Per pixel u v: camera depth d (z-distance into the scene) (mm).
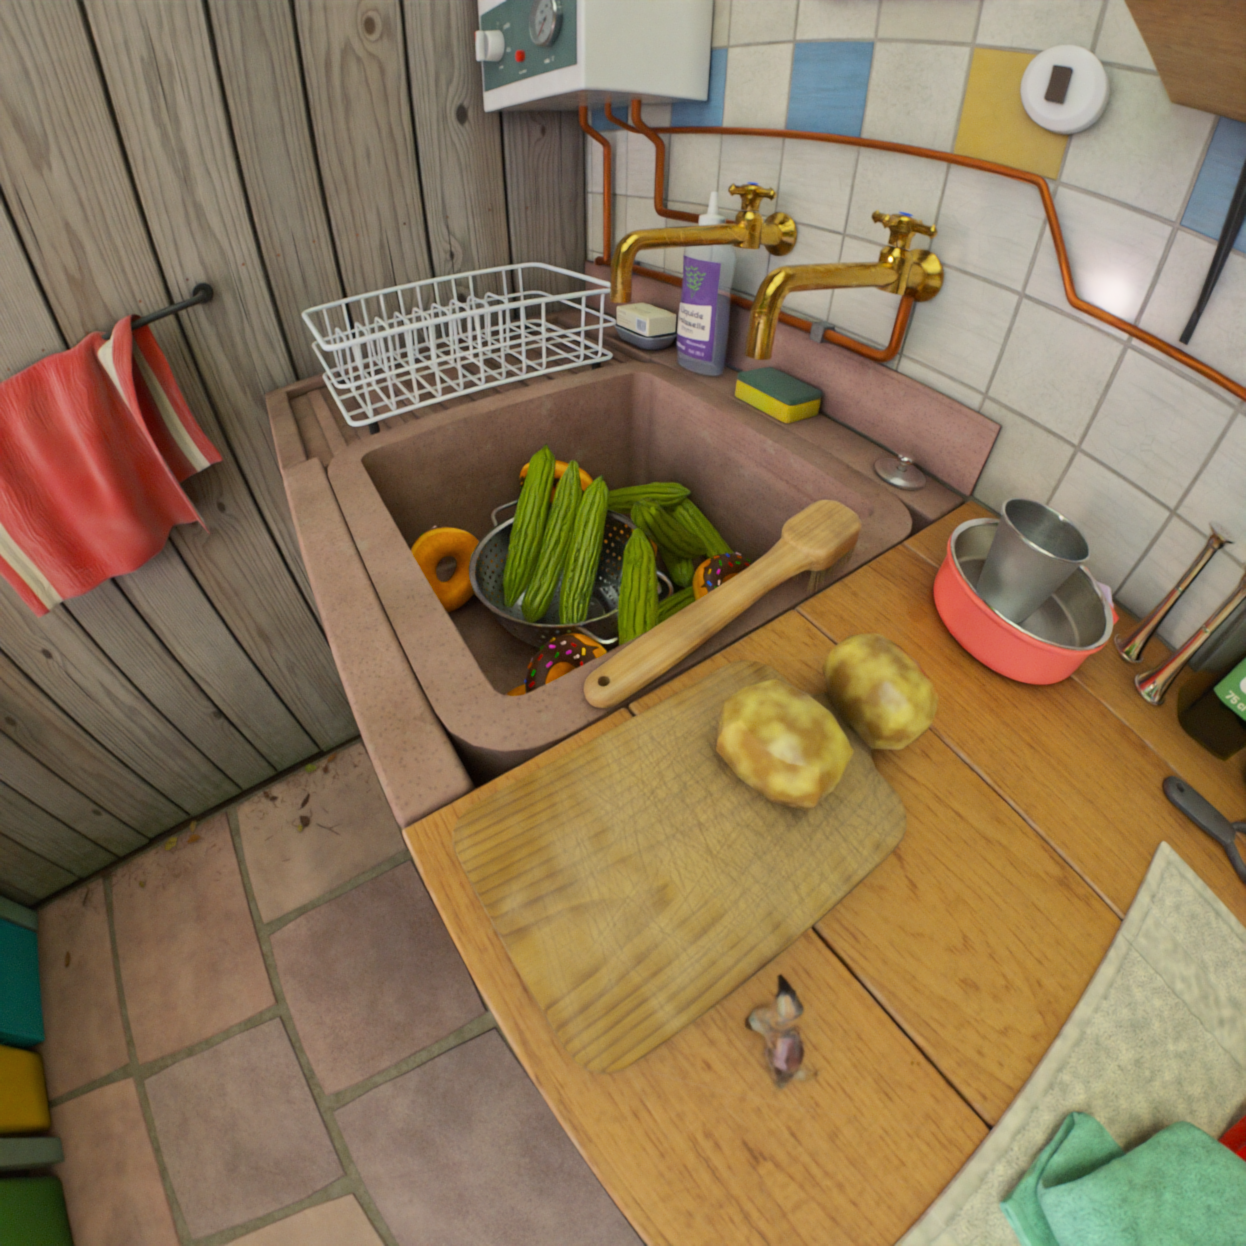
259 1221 573
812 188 476
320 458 575
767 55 406
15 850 777
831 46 351
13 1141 455
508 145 650
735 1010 217
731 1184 165
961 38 262
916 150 352
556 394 645
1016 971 217
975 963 223
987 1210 140
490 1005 217
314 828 1145
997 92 273
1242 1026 165
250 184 491
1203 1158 111
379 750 304
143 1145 607
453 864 262
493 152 647
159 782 986
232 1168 628
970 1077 186
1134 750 303
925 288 432
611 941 225
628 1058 191
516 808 268
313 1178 651
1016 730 318
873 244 460
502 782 295
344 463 529
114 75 293
